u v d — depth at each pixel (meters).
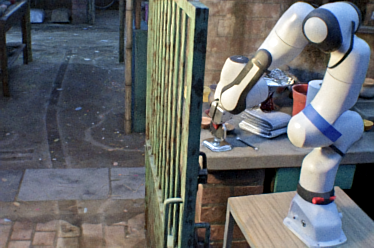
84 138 3.712
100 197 2.905
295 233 1.420
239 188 1.762
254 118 1.851
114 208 2.804
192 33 1.001
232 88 1.435
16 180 3.024
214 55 2.246
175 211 1.396
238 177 1.742
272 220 1.489
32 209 2.727
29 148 3.486
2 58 4.354
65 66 5.605
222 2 2.149
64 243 2.452
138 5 3.488
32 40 6.849
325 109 1.278
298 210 1.435
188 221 1.177
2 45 4.306
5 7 4.649
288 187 1.778
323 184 1.384
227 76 1.536
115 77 5.278
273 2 2.193
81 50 6.378
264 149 1.730
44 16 8.346
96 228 2.603
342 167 1.787
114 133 3.836
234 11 2.174
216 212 1.788
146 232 2.447
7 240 2.437
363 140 1.856
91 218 2.686
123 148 3.584
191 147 1.096
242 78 1.401
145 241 2.516
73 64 5.702
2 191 2.883
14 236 2.469
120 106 4.425
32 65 5.590
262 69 1.349
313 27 1.162
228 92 1.444
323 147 1.410
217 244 1.851
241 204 1.572
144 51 3.625
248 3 2.172
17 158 3.321
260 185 1.776
